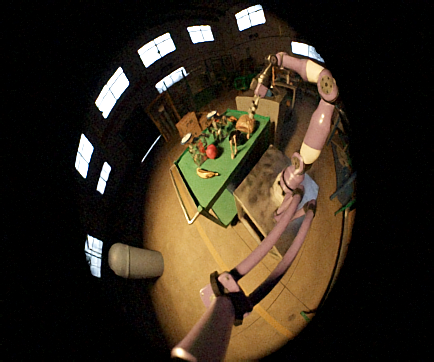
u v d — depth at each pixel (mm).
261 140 869
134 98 3031
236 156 484
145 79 2895
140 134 5033
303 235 67
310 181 279
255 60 4246
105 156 2501
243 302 51
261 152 989
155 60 2509
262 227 330
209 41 3691
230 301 50
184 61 4085
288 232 260
